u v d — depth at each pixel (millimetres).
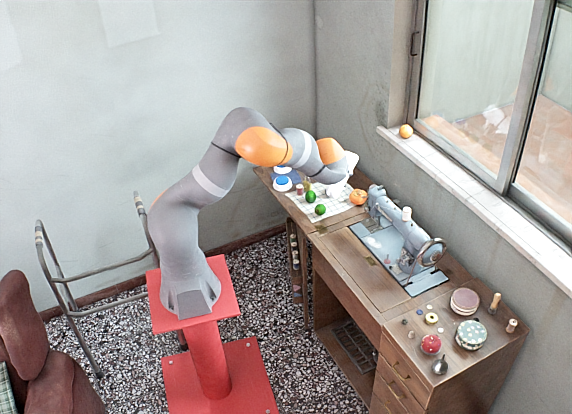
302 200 2398
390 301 1922
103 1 2044
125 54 2230
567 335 1653
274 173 2564
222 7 2303
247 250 3250
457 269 2020
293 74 2698
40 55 2053
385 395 2018
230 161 1671
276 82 2681
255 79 2614
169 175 2723
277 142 1599
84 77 2204
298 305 2897
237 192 3003
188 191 1692
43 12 1953
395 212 1995
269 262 3162
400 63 2118
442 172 2044
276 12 2439
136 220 2795
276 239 3311
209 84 2515
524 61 1569
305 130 2958
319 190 2447
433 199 2164
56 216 2548
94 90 2262
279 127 2864
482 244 1954
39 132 2252
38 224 2233
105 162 2504
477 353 1694
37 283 2728
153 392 2512
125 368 2626
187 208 1752
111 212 2690
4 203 2367
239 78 2570
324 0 2390
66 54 2105
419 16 1964
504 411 2144
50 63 2094
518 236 1747
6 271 2589
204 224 3033
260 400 2444
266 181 2523
